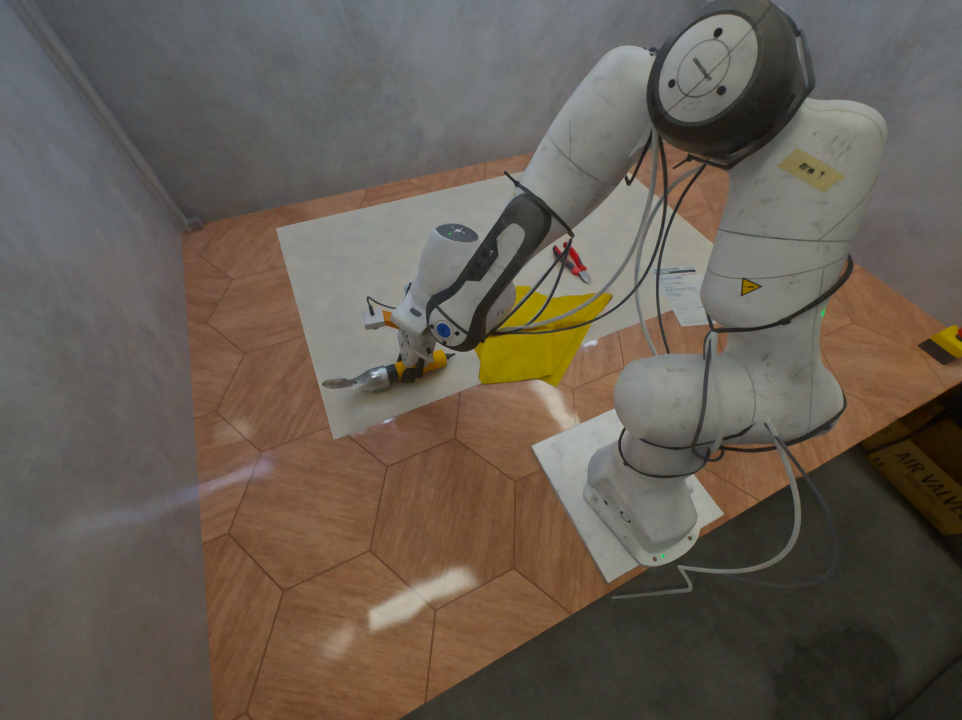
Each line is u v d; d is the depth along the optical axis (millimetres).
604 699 1212
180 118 929
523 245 468
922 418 1588
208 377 848
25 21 710
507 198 1260
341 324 943
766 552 1469
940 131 915
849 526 1534
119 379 609
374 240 1120
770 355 400
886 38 944
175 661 513
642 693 1224
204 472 733
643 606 1355
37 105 661
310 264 1055
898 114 968
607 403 850
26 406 435
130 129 907
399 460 760
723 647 1298
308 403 822
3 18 657
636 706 1206
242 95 945
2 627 337
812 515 1552
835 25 1017
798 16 1078
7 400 416
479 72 1136
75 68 779
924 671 1284
